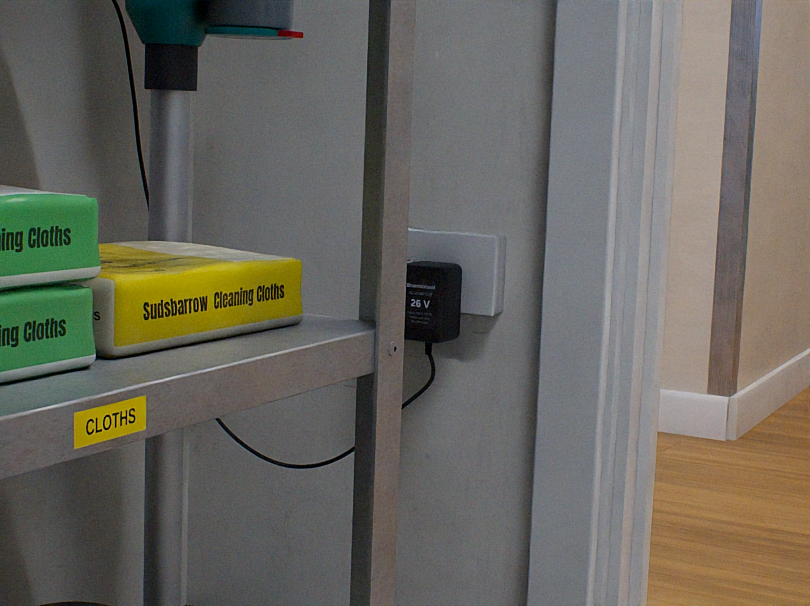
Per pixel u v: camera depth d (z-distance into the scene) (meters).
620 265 1.202
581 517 1.223
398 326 0.915
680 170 2.817
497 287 1.241
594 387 1.205
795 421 3.024
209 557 1.457
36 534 1.257
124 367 0.727
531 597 1.254
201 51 1.399
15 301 0.666
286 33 1.123
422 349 1.306
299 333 0.865
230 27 1.117
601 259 1.190
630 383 1.223
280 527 1.408
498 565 1.288
